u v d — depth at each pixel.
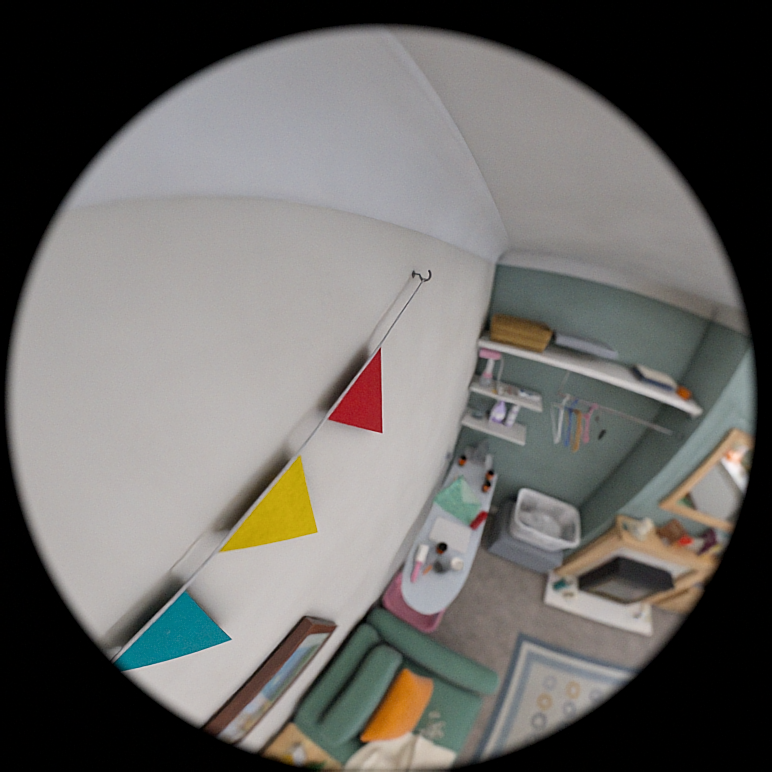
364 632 0.850
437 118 0.106
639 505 0.884
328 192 0.136
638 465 0.958
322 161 0.115
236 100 0.051
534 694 0.746
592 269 0.818
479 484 1.524
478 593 1.492
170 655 0.091
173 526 0.115
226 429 0.142
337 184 0.138
